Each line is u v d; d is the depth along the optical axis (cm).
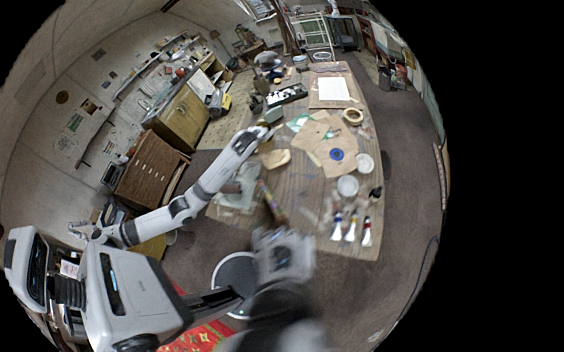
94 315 13.3
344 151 45.4
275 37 253.8
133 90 193.0
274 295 9.4
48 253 16.4
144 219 44.9
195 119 229.4
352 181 39.1
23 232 10.9
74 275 123.2
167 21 195.0
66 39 50.1
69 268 121.1
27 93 46.5
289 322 6.5
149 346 14.3
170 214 49.8
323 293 69.4
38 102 81.1
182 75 219.7
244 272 90.4
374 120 93.1
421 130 43.3
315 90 66.1
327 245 36.8
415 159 50.7
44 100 88.8
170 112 193.5
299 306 7.1
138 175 169.8
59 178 127.6
